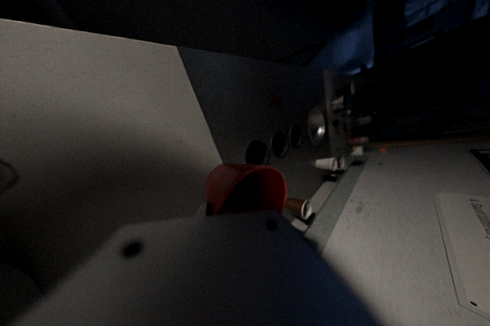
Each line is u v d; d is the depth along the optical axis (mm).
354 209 473
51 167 140
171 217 219
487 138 613
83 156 154
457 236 303
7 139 123
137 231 53
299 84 457
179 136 219
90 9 695
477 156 533
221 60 260
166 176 210
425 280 256
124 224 181
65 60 141
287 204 433
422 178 517
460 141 671
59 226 146
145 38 847
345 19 3387
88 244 161
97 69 156
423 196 438
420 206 407
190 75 224
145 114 188
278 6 1666
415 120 1278
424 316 218
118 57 167
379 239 352
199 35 1063
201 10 1061
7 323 98
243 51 1357
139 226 56
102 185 165
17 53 124
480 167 481
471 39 1389
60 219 146
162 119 202
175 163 218
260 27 1490
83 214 156
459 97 1639
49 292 144
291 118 438
